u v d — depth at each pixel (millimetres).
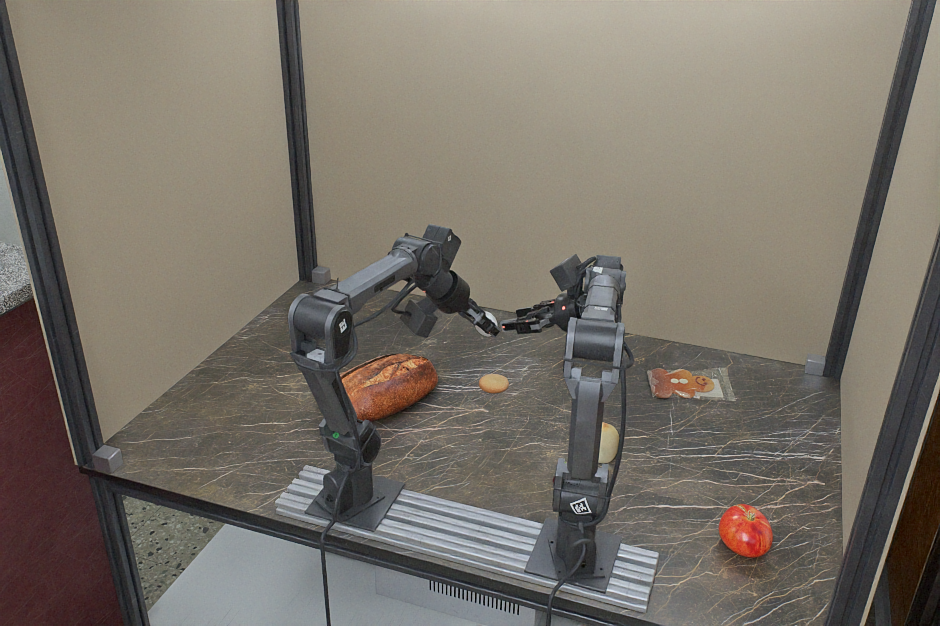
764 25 1838
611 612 1461
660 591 1497
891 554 2481
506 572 1516
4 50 1388
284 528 1638
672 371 2109
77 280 1671
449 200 2266
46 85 1519
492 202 2228
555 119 2077
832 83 1845
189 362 2060
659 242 2128
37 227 1504
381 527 1577
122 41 1673
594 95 2021
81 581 1965
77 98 1591
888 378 1450
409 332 2248
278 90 2218
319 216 2420
